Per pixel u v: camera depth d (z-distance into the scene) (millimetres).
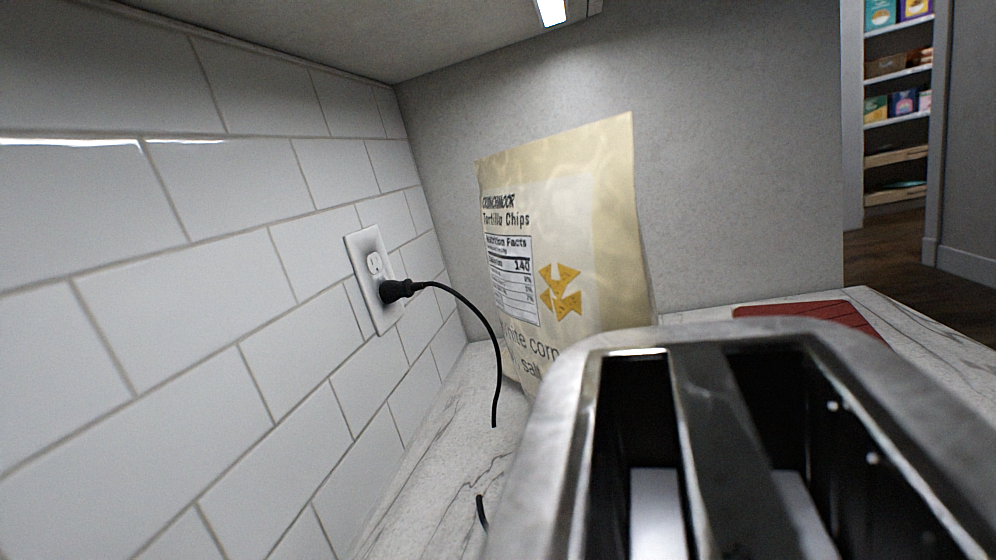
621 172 269
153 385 251
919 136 3628
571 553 119
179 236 282
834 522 173
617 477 198
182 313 275
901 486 121
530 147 342
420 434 540
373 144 569
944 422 131
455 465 465
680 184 629
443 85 650
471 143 671
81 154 236
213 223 309
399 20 418
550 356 360
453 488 431
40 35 227
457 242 731
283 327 357
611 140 272
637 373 221
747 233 633
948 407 136
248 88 366
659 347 216
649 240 665
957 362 422
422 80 654
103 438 223
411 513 413
